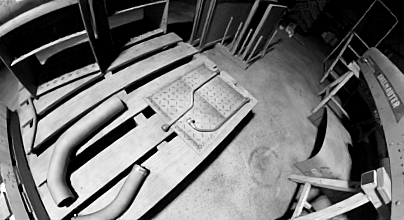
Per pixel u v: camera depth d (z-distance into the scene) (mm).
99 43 792
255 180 852
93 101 578
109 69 696
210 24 1136
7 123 460
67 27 455
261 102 1229
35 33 395
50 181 306
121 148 513
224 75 862
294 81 1587
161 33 997
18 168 399
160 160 529
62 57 628
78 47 729
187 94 716
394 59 2278
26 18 224
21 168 424
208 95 744
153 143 557
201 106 698
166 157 540
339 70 2661
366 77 722
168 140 725
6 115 453
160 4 800
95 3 524
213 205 724
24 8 195
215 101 734
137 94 656
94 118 473
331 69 1703
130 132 555
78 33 444
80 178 406
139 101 639
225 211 717
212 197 747
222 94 770
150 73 748
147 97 654
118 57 753
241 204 754
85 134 454
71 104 538
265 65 1579
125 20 1485
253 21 1159
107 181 435
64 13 1411
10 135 441
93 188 405
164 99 670
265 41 1528
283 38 2339
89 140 490
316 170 823
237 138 986
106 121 525
